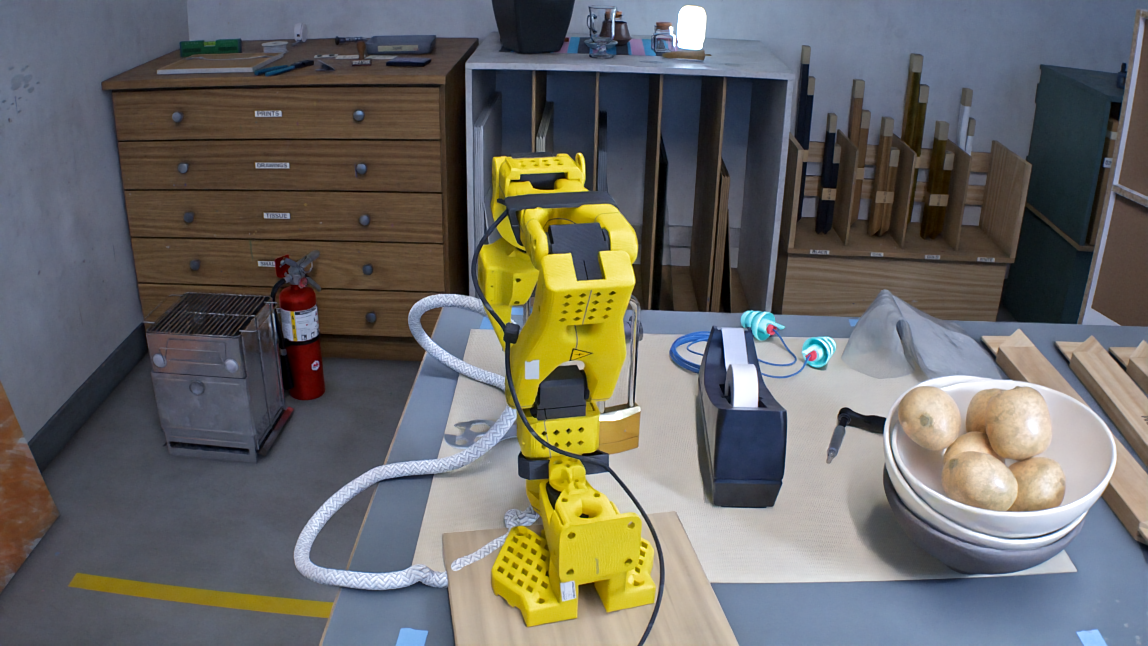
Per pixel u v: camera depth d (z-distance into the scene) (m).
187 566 1.948
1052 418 0.644
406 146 2.523
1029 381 0.866
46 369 2.277
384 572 0.640
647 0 2.972
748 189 3.096
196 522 2.093
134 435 2.421
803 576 0.639
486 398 0.862
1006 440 0.589
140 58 2.724
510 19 2.570
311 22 3.042
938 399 0.612
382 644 0.576
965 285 3.002
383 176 2.560
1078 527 0.577
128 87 2.458
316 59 2.665
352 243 2.644
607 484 0.742
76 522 2.058
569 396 0.612
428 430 0.813
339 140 2.524
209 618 1.804
